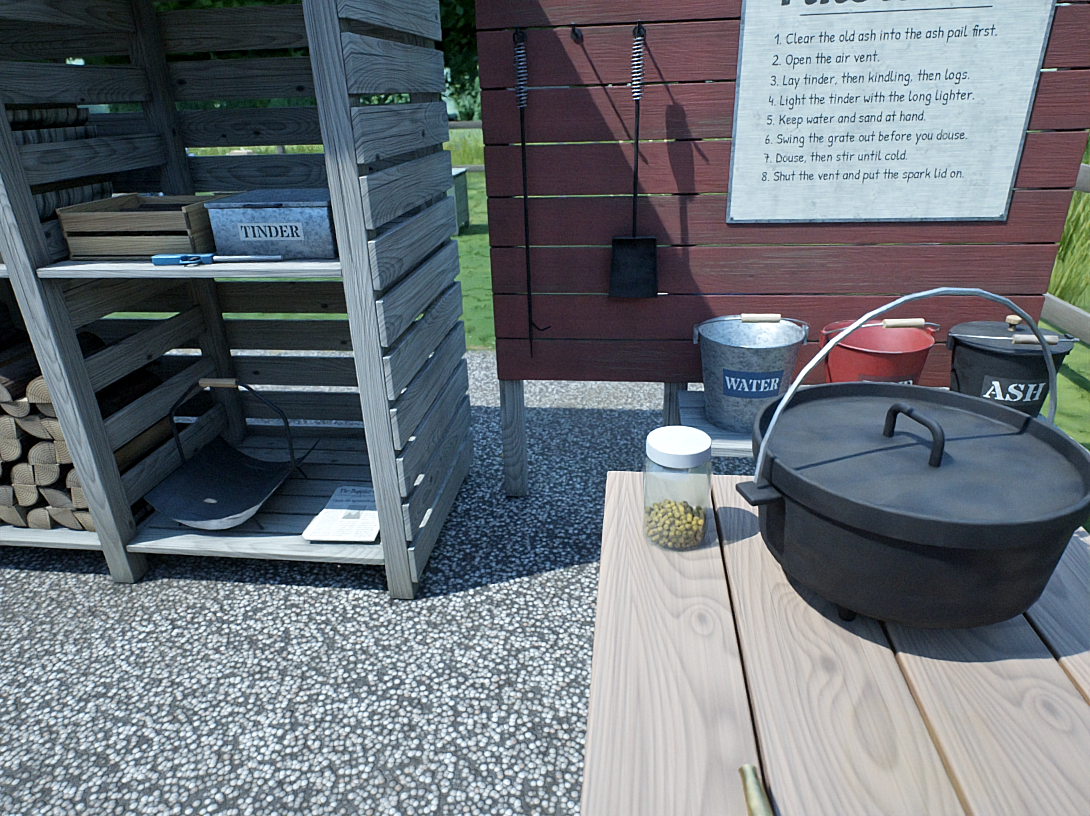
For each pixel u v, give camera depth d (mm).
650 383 3328
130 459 2160
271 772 1463
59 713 1623
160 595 2002
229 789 1429
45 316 1723
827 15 1722
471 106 32927
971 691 562
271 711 1609
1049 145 1781
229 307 2445
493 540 2198
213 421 2462
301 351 3911
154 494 2026
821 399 750
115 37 2126
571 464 2629
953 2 1680
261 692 1662
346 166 1485
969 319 1979
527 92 1881
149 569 2116
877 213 1892
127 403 2115
